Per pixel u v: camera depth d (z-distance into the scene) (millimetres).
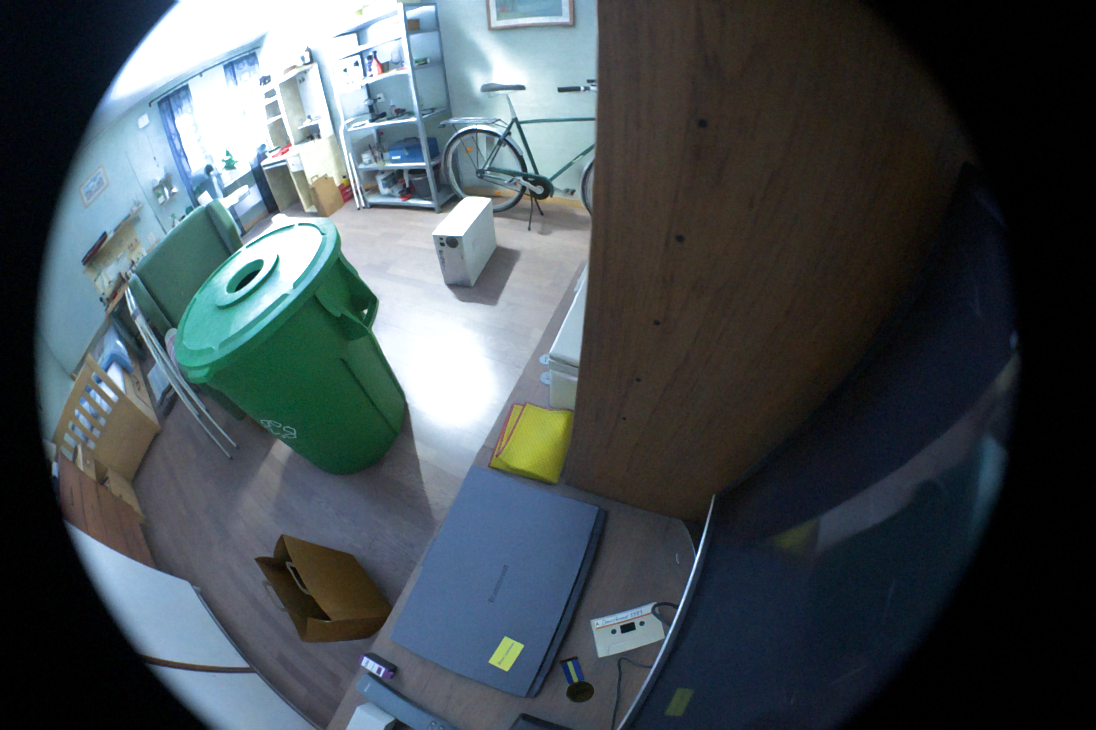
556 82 1836
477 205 1934
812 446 155
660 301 198
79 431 611
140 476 1100
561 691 305
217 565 899
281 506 1157
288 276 765
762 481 209
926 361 67
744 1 59
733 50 80
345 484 1247
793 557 123
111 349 1208
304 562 713
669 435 301
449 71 1981
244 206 2974
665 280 186
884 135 63
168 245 1005
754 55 77
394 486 1249
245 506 1131
